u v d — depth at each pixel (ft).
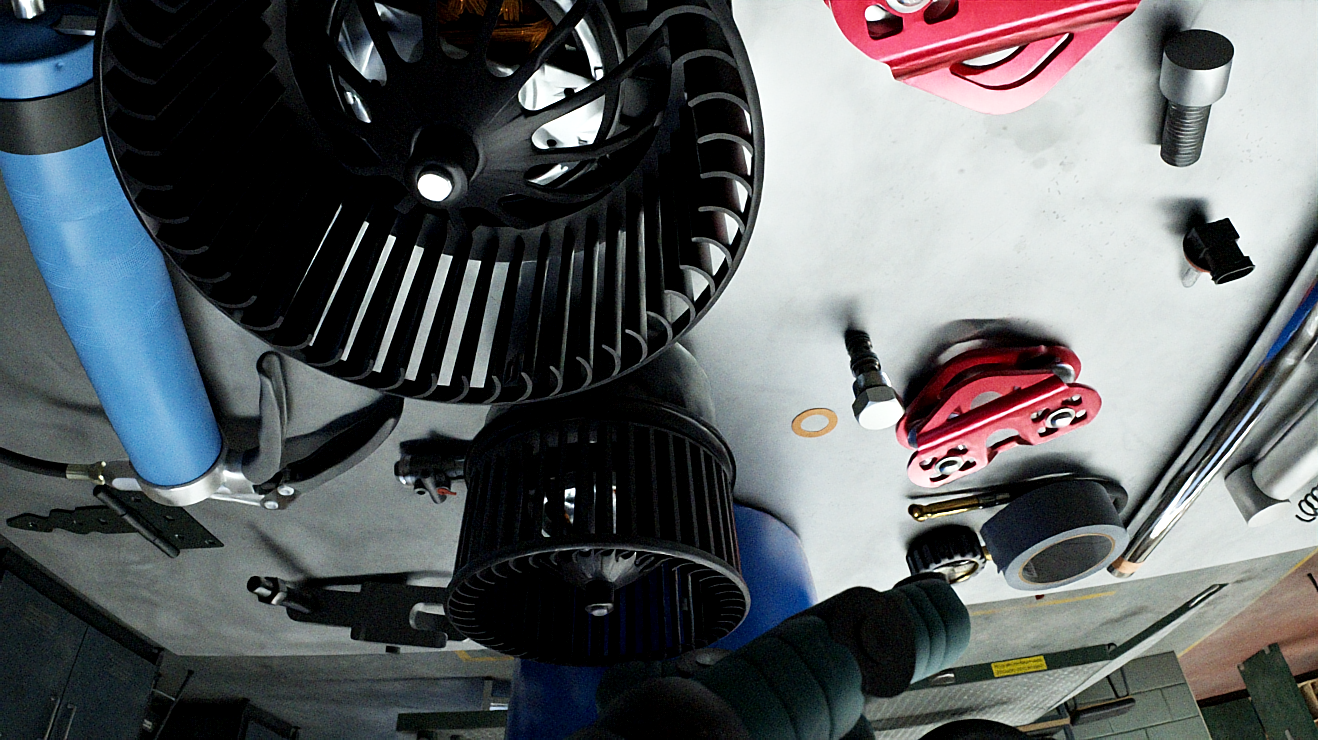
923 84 0.842
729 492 1.151
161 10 0.385
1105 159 1.075
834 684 0.288
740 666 0.279
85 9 0.728
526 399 0.657
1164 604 11.389
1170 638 13.168
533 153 0.547
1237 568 10.536
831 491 1.790
